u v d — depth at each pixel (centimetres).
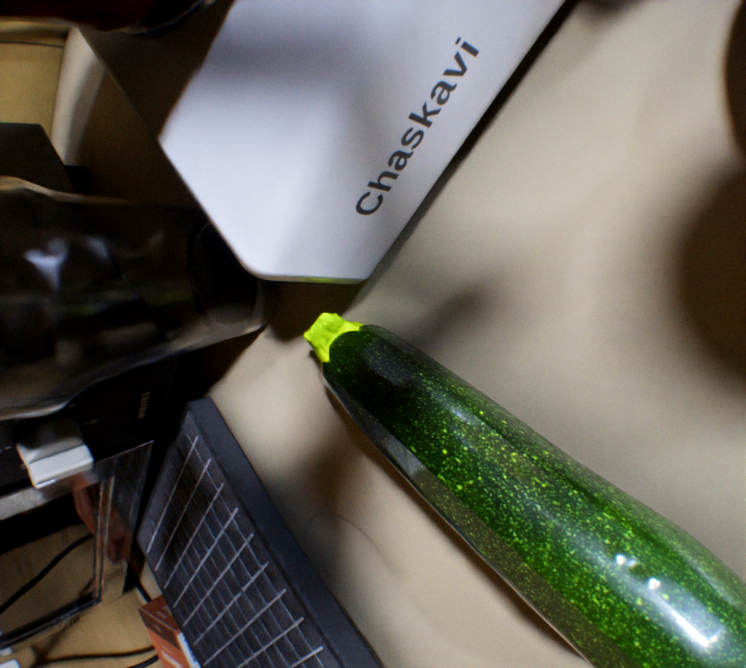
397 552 20.1
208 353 27.2
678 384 11.7
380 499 20.1
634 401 12.5
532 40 10.5
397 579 20.5
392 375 14.1
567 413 13.9
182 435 27.5
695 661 8.3
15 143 29.0
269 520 23.6
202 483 26.5
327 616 21.2
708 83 9.7
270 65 10.5
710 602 8.8
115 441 24.4
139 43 14.3
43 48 33.4
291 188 11.1
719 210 10.2
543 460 11.7
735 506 11.2
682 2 9.5
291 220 11.7
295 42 9.8
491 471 11.7
